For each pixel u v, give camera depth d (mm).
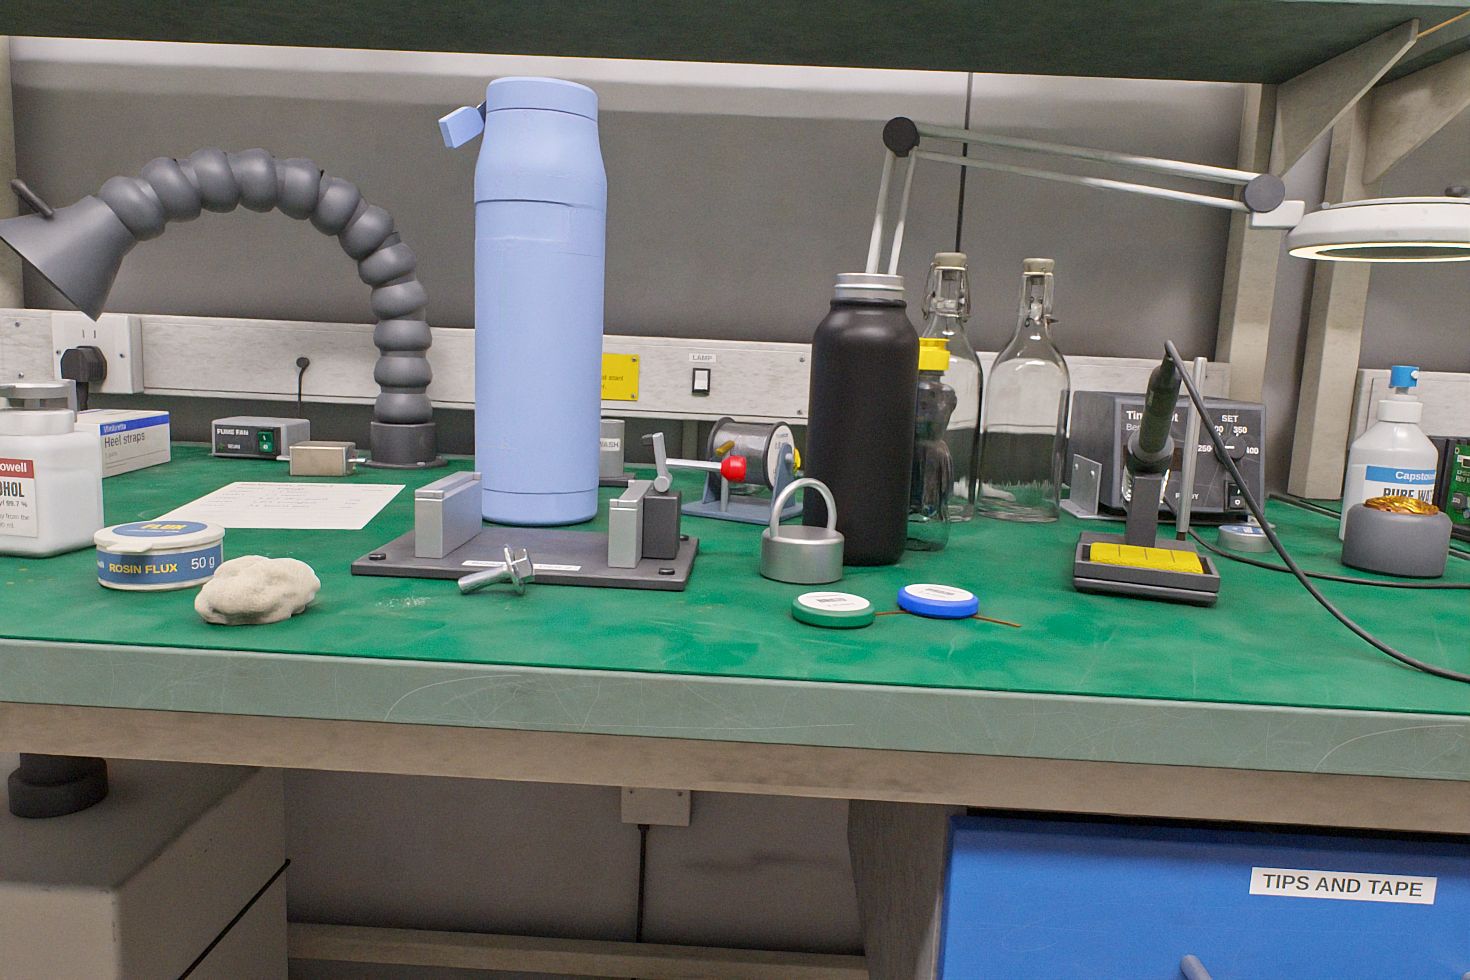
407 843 1314
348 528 744
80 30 1079
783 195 1179
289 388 1151
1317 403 1132
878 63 1069
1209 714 456
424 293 1060
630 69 1164
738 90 1164
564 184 742
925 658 499
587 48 1061
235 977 1046
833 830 1293
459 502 658
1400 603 658
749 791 505
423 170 1188
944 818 531
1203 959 517
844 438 678
